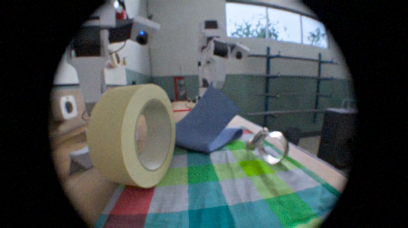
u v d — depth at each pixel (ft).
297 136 6.923
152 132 0.647
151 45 0.647
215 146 0.794
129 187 0.488
